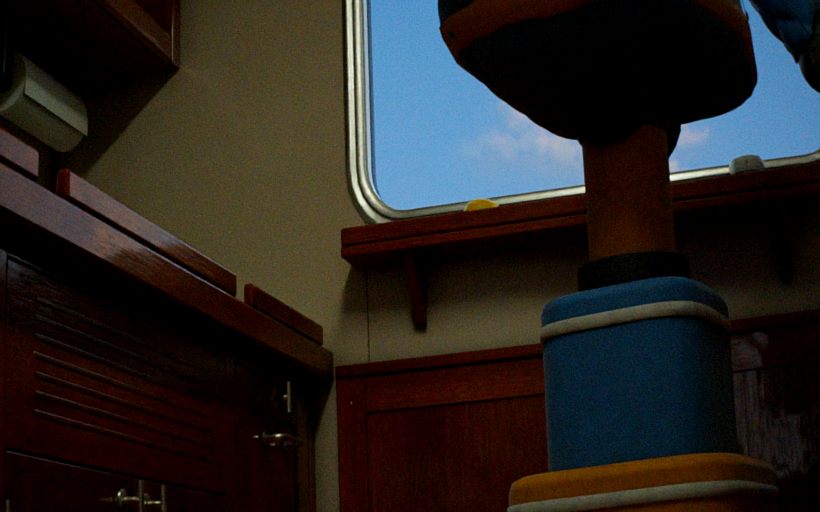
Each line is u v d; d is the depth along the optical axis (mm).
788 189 1976
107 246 1464
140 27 2296
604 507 1194
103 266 1462
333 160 2327
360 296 2267
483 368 2170
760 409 2027
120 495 1518
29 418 1334
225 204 2376
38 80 2192
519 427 2139
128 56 2380
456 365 2184
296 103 2369
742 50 1332
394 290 2251
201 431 1778
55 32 2254
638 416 1231
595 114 1330
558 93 1358
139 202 2432
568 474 1225
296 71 2381
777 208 2002
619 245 1317
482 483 2140
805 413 2004
